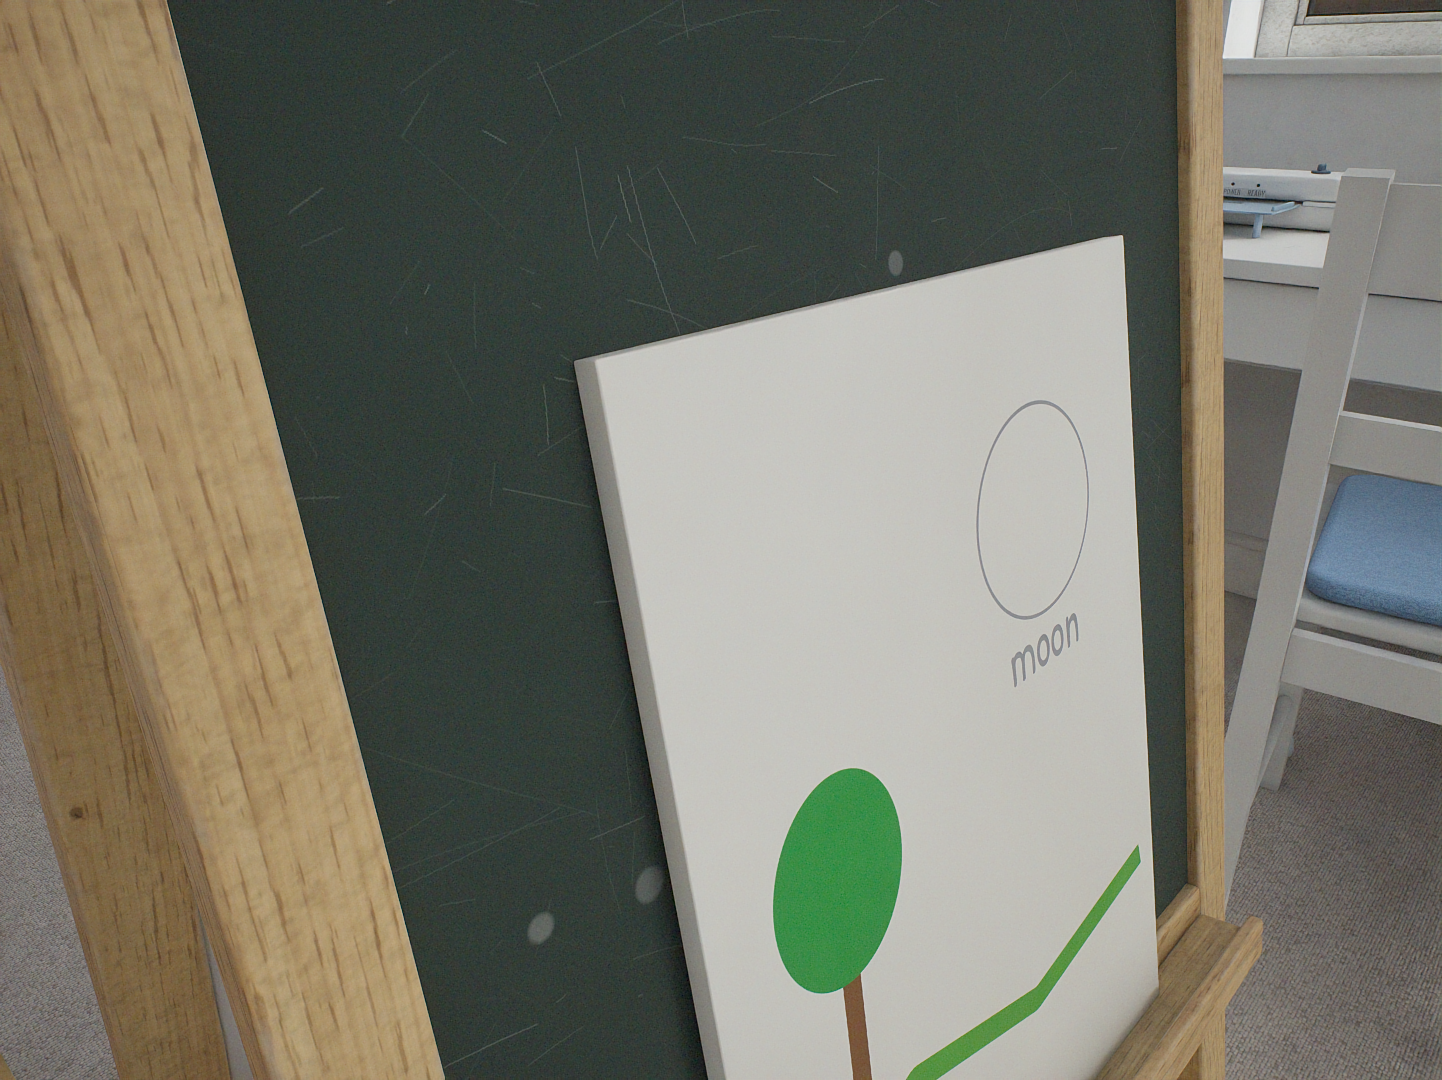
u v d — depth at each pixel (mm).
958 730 412
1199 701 601
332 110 230
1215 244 547
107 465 199
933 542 388
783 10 322
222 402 212
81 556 323
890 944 392
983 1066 449
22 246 186
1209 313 551
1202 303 543
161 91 199
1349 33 1826
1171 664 586
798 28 327
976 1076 445
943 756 406
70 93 189
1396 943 1246
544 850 292
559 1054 304
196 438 210
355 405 240
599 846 306
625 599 296
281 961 234
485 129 256
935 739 401
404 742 258
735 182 315
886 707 377
